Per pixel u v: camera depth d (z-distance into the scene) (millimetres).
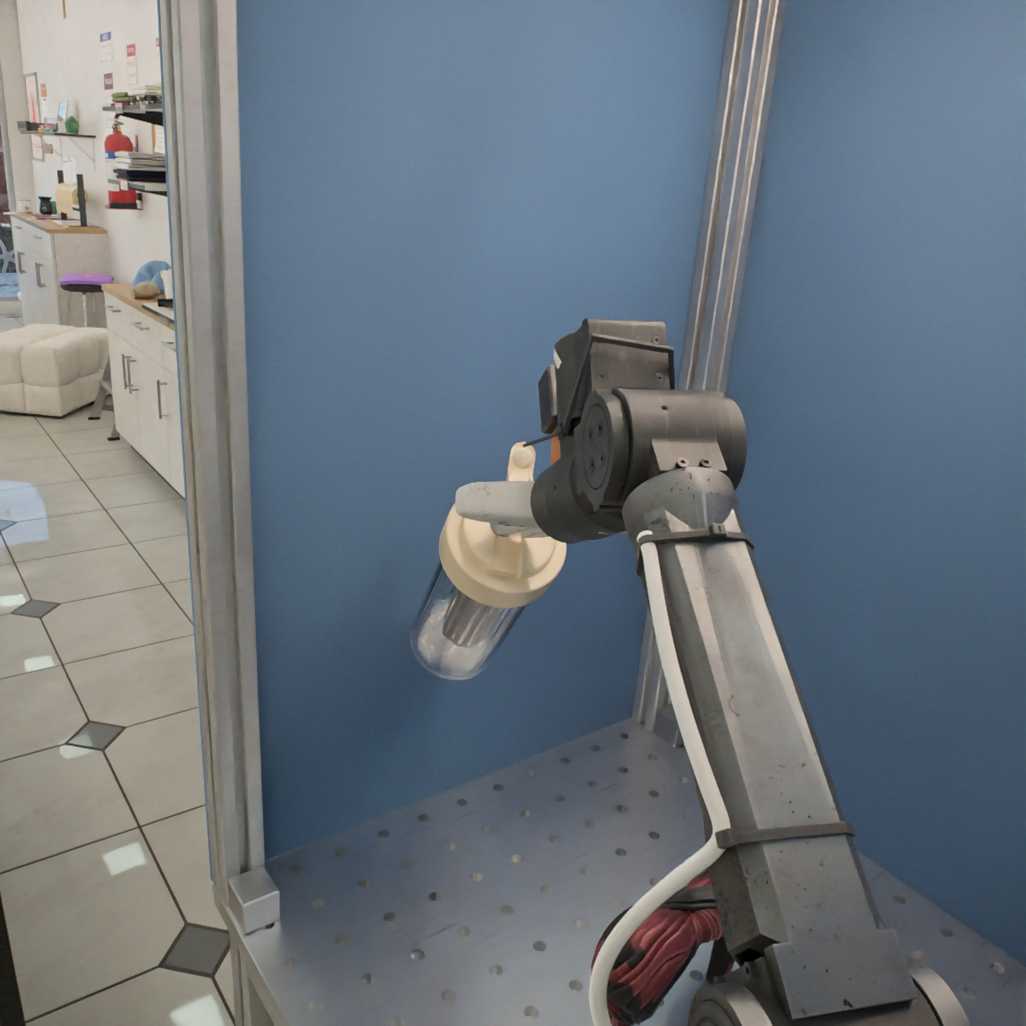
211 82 612
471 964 810
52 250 5491
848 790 985
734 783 340
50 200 6566
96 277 5407
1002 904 859
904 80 809
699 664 369
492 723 1044
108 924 1728
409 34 715
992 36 743
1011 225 756
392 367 808
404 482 858
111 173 4778
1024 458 779
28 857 1873
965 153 777
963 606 845
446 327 828
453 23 734
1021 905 843
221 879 846
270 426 756
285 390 754
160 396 3555
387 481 846
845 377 908
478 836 969
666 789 1067
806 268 924
